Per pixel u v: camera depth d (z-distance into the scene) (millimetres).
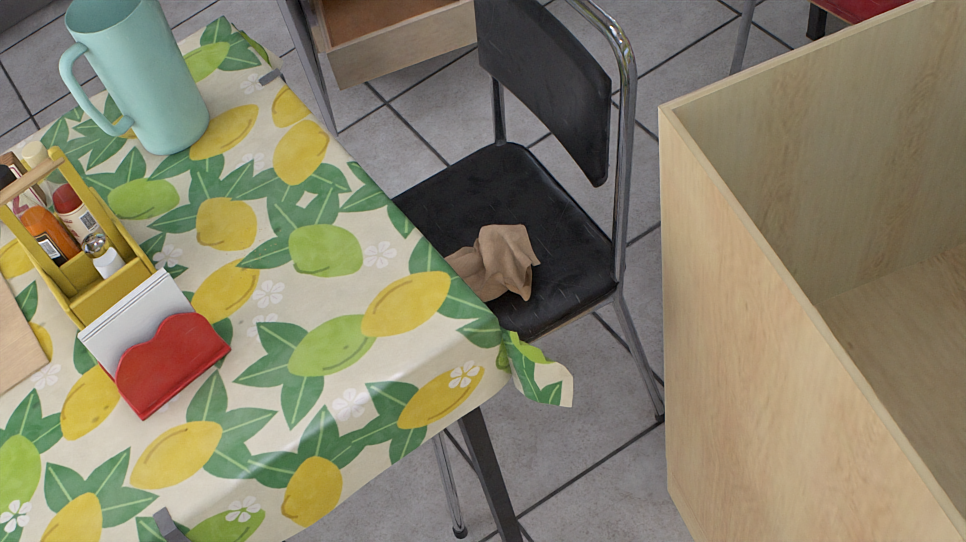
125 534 1080
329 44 2169
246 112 1354
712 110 1023
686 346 1274
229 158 1319
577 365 1934
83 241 1174
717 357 1163
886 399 1304
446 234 1555
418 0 2300
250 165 1302
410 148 2322
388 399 1099
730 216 941
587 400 1893
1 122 2789
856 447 868
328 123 2182
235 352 1159
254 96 1366
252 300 1190
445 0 2276
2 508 1141
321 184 1252
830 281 1358
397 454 1183
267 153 1304
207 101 1387
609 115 1213
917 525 808
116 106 1435
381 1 2333
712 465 1387
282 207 1250
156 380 1126
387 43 2168
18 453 1173
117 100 1278
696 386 1304
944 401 1282
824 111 1074
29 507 1131
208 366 1154
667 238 1166
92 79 2771
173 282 1067
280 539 1181
